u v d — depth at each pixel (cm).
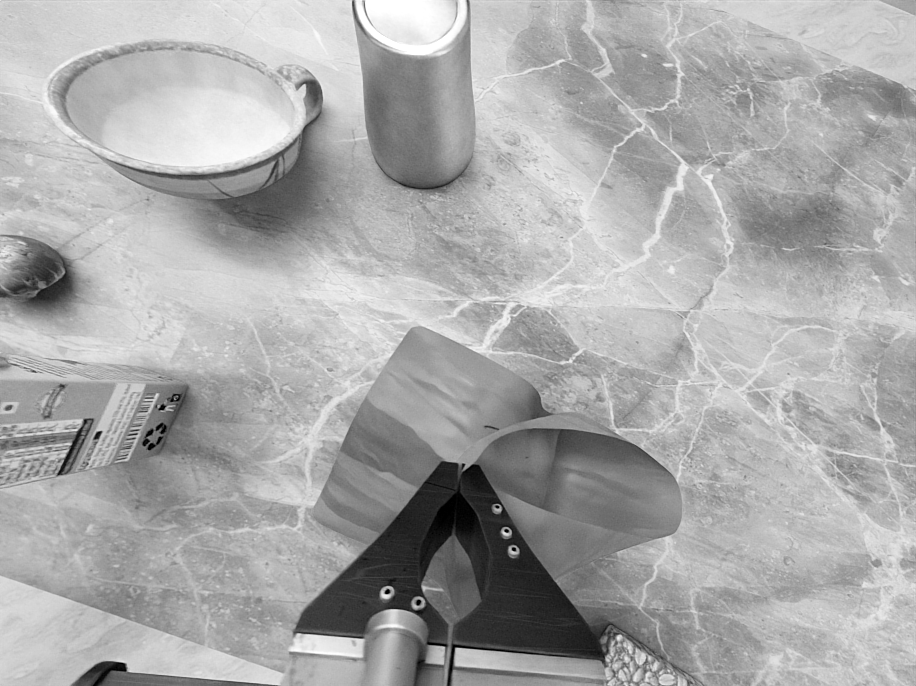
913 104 29.1
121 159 16.3
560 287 25.0
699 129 27.3
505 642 9.0
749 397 25.0
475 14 27.1
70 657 20.3
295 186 24.4
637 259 25.7
